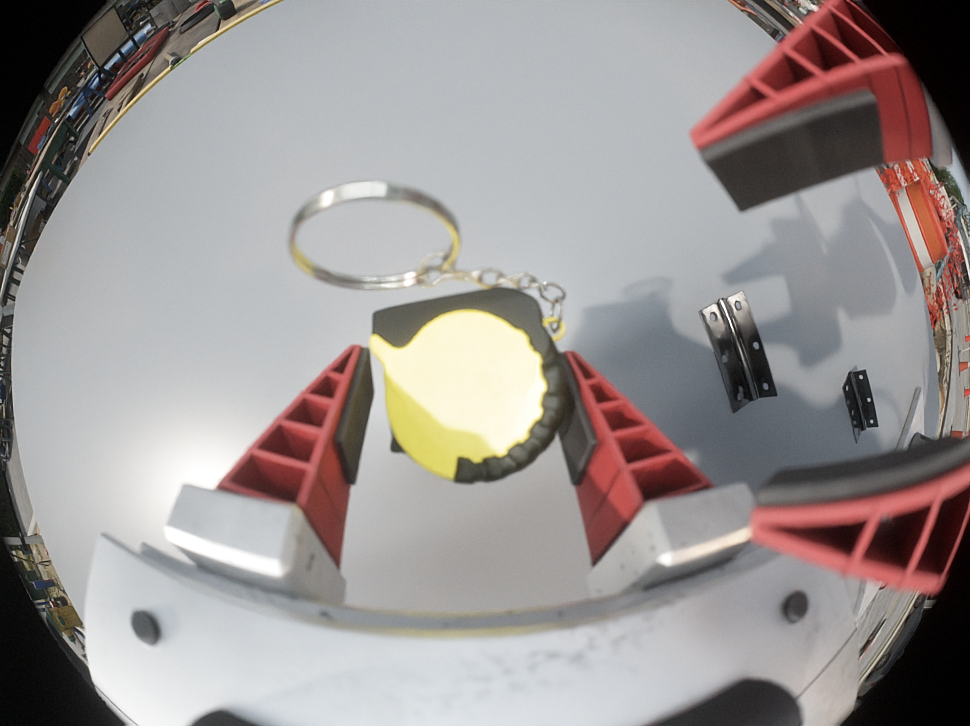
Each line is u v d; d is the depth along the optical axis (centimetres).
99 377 18.6
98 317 19.3
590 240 21.8
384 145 22.3
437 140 22.5
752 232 22.9
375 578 18.2
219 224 21.0
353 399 7.5
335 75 23.5
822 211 24.5
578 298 21.2
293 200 21.5
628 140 23.4
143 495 17.6
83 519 15.7
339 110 22.8
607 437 6.8
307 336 20.2
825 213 24.5
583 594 18.6
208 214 21.1
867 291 23.6
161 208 21.1
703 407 20.6
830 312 22.5
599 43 25.7
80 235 20.4
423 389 8.2
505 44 24.8
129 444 18.1
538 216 21.9
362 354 8.9
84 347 18.8
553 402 7.5
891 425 21.5
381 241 21.2
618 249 21.8
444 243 21.4
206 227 21.0
